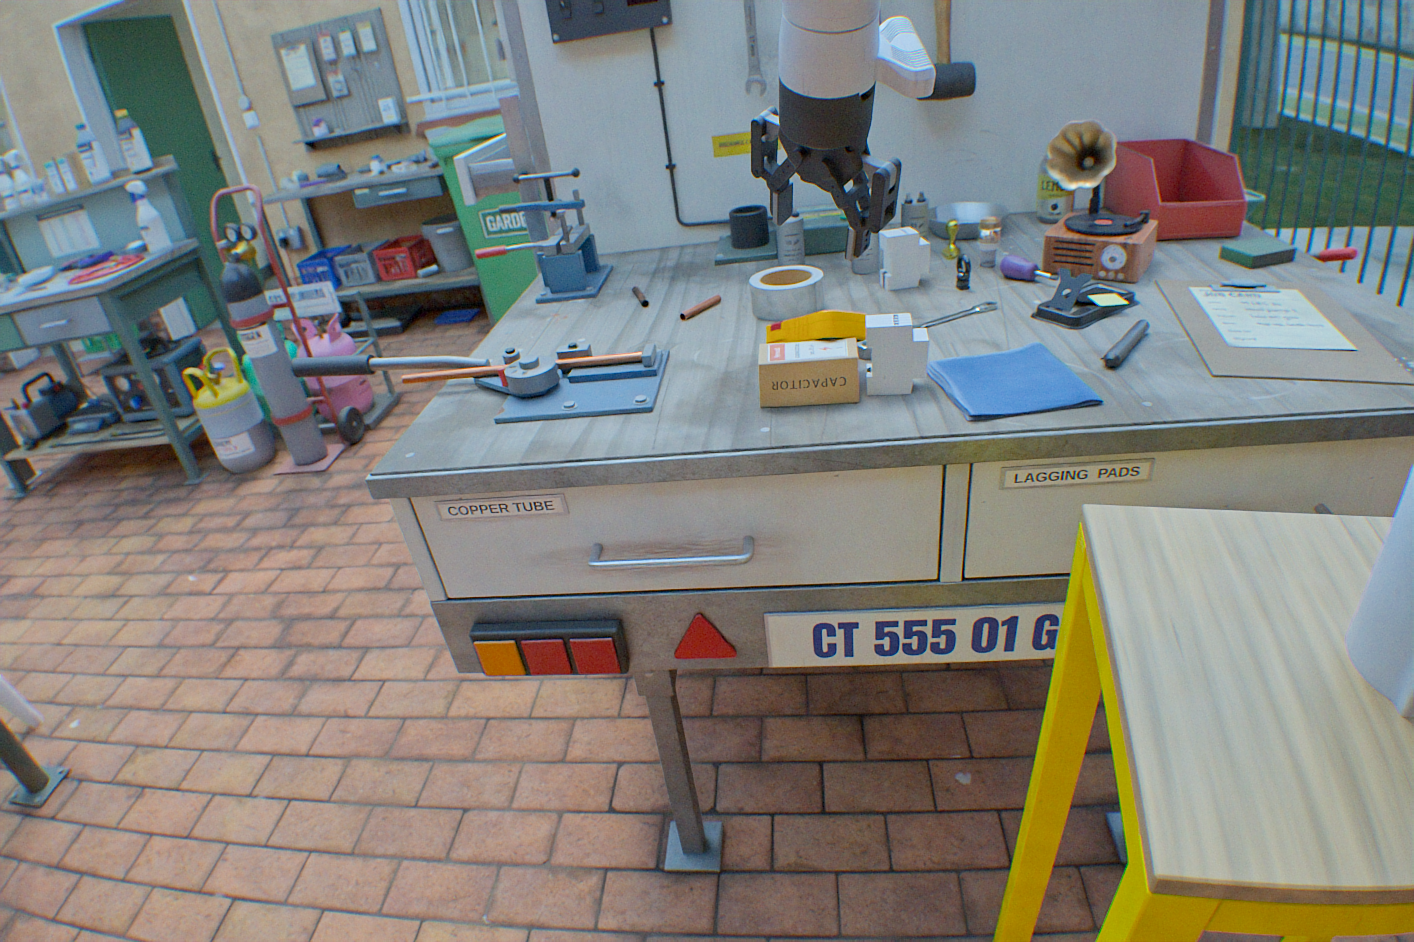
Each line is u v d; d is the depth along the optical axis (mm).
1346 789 345
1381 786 341
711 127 1420
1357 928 318
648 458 817
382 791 1583
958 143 1388
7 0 3719
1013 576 869
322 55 3831
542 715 1714
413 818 1516
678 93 1393
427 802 1547
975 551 850
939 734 1526
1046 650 909
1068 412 773
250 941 1307
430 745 1679
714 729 1616
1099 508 573
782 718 1616
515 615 971
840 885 1287
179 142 4891
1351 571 472
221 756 1715
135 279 2715
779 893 1290
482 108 3938
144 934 1326
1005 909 851
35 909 1375
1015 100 1336
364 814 1537
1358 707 383
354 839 1486
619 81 1391
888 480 812
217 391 2845
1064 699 646
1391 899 299
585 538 895
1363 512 770
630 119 1426
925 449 774
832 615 912
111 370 2984
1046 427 754
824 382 846
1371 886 300
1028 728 1504
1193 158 1296
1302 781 355
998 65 1309
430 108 3959
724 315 1154
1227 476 767
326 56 3800
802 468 801
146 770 1696
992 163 1400
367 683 1875
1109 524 555
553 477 839
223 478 2993
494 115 3916
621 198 1507
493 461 851
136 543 2640
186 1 3727
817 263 1315
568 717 1702
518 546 912
